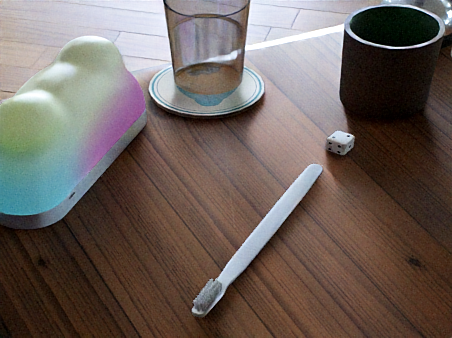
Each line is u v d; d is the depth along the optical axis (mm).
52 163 746
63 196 772
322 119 878
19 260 753
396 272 744
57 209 773
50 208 766
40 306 719
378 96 855
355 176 822
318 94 905
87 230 776
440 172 826
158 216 787
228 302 722
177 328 704
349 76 857
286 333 701
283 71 931
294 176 822
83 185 798
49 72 767
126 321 709
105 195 805
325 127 870
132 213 790
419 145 852
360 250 760
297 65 938
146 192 808
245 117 880
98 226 779
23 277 740
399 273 743
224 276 733
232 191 809
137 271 744
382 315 713
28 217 765
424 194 806
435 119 878
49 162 744
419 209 794
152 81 912
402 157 840
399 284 735
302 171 827
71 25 1741
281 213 781
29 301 723
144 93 906
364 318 711
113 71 791
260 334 700
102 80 778
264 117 880
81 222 782
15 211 759
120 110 812
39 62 1658
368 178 821
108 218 786
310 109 889
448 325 707
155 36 1715
